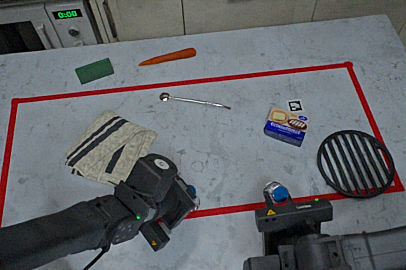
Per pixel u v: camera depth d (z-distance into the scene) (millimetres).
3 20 1182
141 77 1087
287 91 1055
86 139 947
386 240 489
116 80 1082
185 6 1234
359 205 882
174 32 1320
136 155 933
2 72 1103
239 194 899
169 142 975
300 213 622
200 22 1300
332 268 503
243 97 1046
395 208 877
